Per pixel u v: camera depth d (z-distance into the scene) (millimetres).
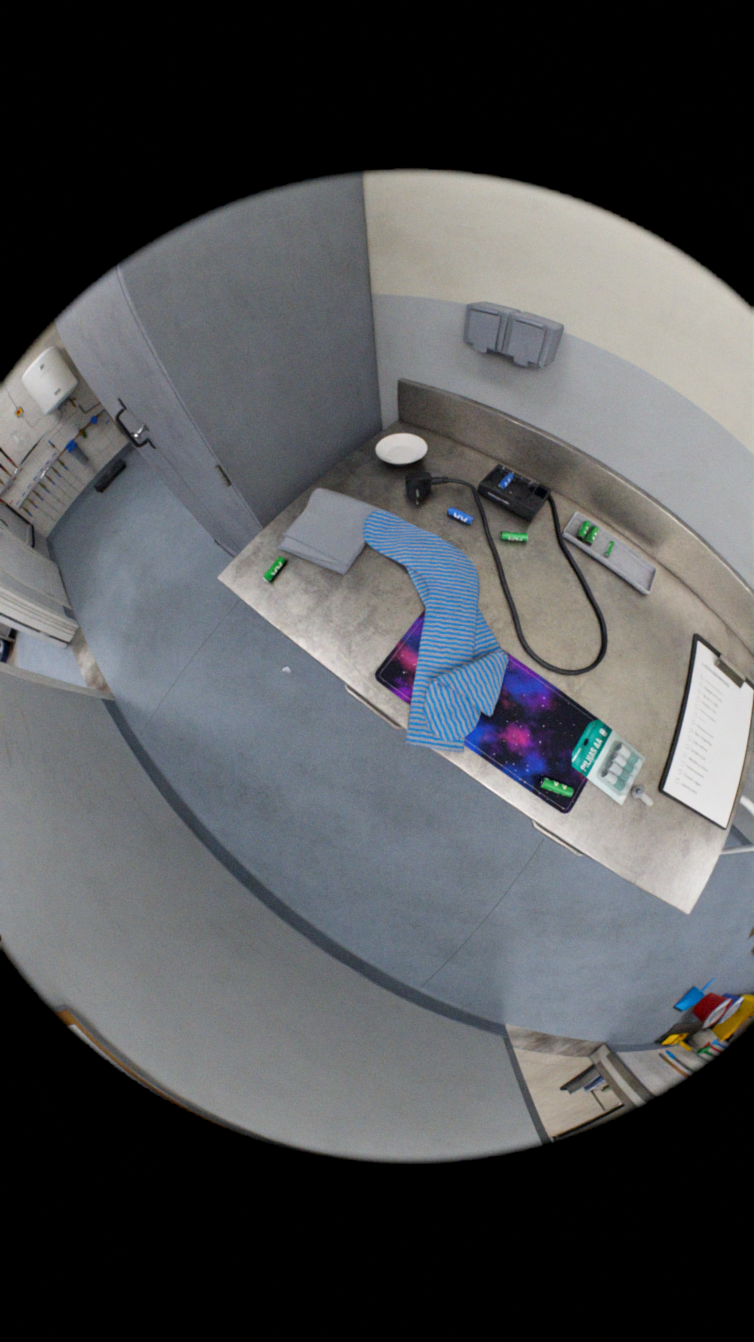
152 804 970
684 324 116
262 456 437
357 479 508
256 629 1400
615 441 354
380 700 395
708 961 764
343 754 1235
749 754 350
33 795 453
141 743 1233
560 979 901
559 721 380
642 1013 724
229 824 1146
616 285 128
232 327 217
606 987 849
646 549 457
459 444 536
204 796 1178
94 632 1433
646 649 409
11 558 942
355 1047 489
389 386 513
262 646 1374
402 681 399
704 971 739
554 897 1039
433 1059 523
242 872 1043
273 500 529
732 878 939
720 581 374
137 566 1557
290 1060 341
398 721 387
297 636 422
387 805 1175
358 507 461
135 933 436
